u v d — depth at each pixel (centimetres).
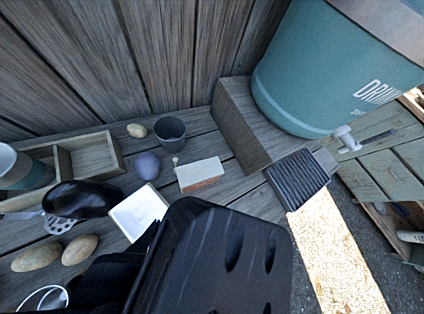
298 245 107.8
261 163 31.9
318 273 102.6
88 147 31.6
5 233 22.7
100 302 6.3
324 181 46.5
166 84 35.3
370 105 21.9
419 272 131.0
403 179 104.2
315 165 48.9
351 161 130.9
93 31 20.6
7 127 26.4
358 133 118.9
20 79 21.4
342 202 141.7
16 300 20.1
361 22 14.6
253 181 41.3
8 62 19.2
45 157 28.3
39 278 21.7
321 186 45.7
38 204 25.5
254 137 30.8
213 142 43.4
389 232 129.6
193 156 39.3
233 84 35.9
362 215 141.9
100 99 30.6
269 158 28.8
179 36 26.8
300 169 48.6
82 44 21.3
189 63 33.1
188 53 30.7
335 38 16.9
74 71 23.9
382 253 128.0
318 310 91.7
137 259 7.5
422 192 97.8
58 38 19.5
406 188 104.4
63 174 25.8
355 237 127.0
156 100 38.4
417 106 86.3
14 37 17.5
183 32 26.5
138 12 21.1
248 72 46.1
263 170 43.0
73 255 20.9
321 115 24.9
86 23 19.6
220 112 40.9
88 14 18.9
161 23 23.7
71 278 21.9
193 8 23.9
